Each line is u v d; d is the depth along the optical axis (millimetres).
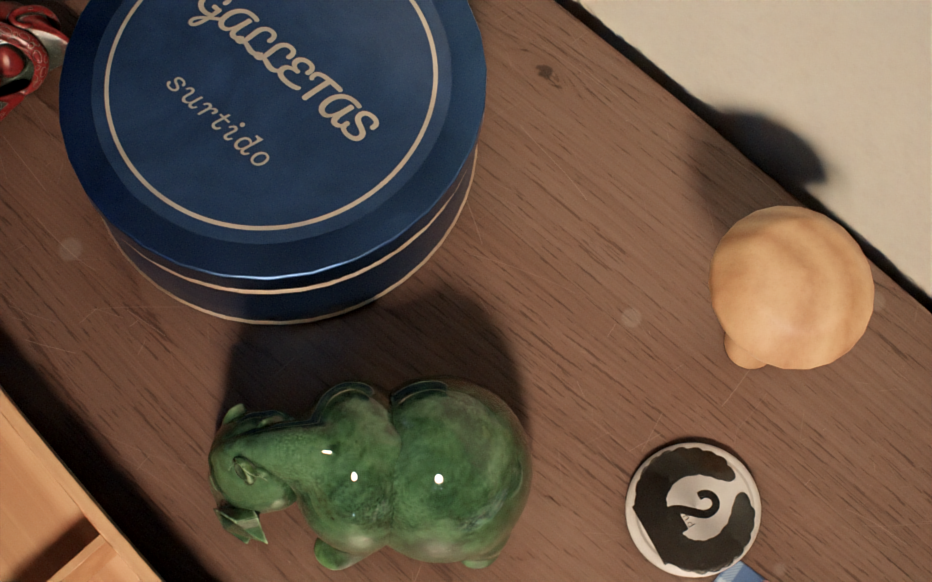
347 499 497
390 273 574
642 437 580
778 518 570
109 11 563
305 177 541
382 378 583
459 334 591
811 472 577
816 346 509
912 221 594
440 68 559
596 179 617
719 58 614
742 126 643
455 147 548
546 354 590
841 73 553
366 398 508
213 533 559
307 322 587
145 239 531
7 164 609
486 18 642
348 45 561
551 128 624
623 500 571
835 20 529
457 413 505
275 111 550
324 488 499
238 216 535
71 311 587
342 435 496
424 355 587
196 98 551
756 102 618
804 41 556
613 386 586
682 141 625
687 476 568
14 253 595
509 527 531
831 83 564
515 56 636
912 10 489
